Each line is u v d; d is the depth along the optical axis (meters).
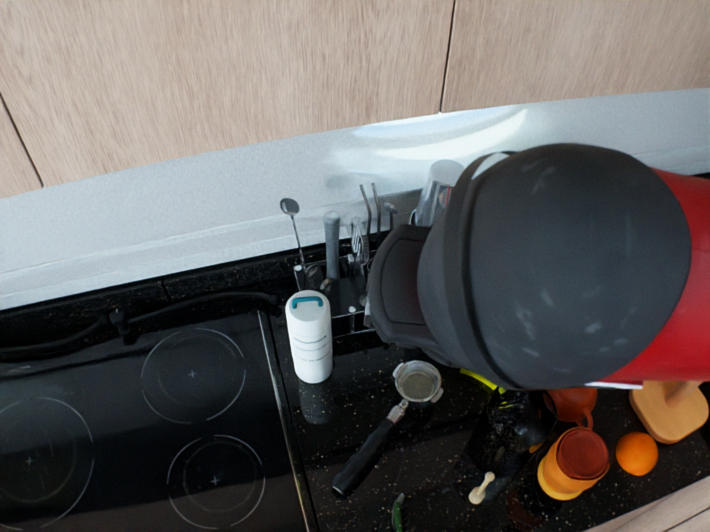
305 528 0.797
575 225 0.173
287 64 0.490
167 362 0.955
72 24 0.400
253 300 1.039
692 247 0.181
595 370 0.189
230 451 0.865
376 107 0.554
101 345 0.970
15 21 0.381
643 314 0.176
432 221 0.885
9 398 0.900
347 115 0.553
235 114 0.517
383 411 0.916
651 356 0.190
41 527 0.773
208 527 0.792
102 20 0.406
